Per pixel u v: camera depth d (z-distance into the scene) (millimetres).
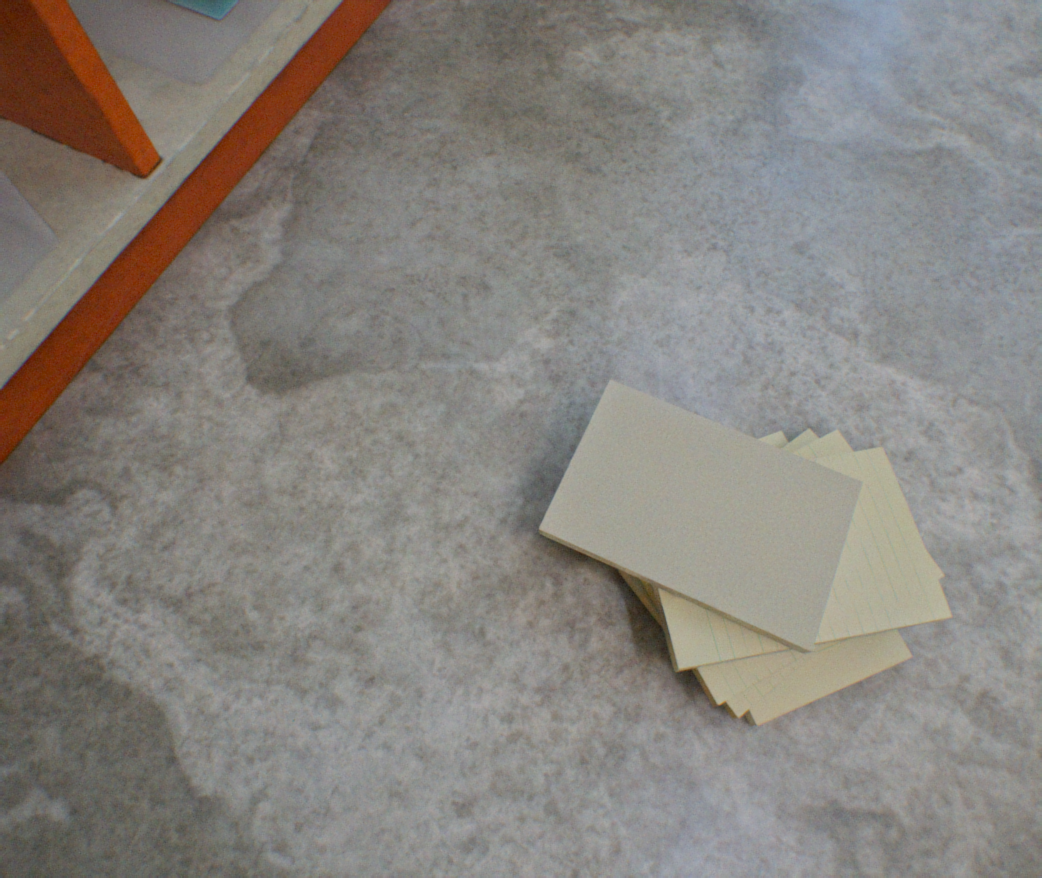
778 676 385
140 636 405
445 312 492
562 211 528
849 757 389
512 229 521
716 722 394
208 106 453
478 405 465
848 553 387
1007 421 469
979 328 497
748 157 552
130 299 481
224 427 456
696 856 369
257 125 523
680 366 480
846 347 488
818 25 611
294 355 477
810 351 486
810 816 377
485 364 477
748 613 362
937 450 460
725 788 381
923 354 488
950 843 374
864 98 579
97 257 417
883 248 521
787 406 470
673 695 399
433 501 440
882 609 376
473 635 409
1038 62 600
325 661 402
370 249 511
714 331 491
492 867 365
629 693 399
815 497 387
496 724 391
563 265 509
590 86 578
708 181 542
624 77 582
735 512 383
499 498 441
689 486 389
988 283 511
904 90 584
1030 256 522
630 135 558
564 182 539
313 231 516
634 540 377
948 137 565
